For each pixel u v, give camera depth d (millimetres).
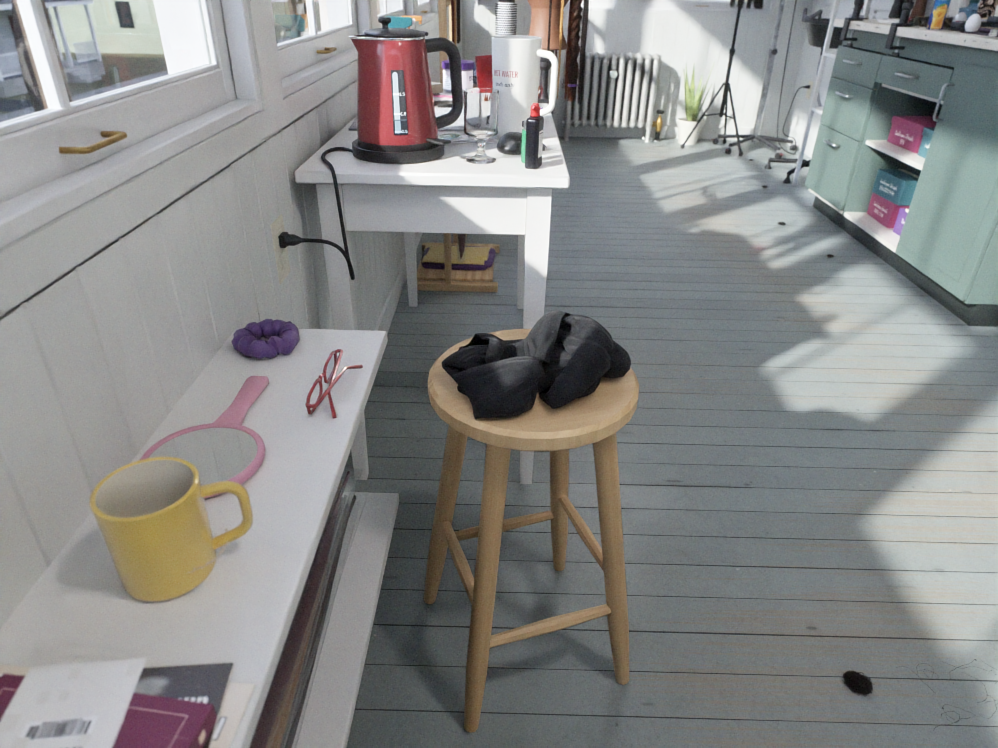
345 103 1681
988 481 1666
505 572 1388
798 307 2540
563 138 5147
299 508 683
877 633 1272
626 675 1160
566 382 884
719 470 1688
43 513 602
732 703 1144
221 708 490
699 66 4962
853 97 3138
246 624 560
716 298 2600
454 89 1336
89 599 580
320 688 859
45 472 604
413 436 1792
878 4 3892
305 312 1383
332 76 1567
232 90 1101
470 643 1026
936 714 1133
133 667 494
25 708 465
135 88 824
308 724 817
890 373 2121
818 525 1522
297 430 799
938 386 2057
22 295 575
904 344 2293
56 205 622
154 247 782
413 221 1313
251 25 1078
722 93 5051
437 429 1822
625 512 1550
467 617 1289
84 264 653
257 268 1109
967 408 1952
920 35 2568
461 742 1079
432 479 1641
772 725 1111
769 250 3073
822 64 3733
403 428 1823
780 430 1842
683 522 1524
